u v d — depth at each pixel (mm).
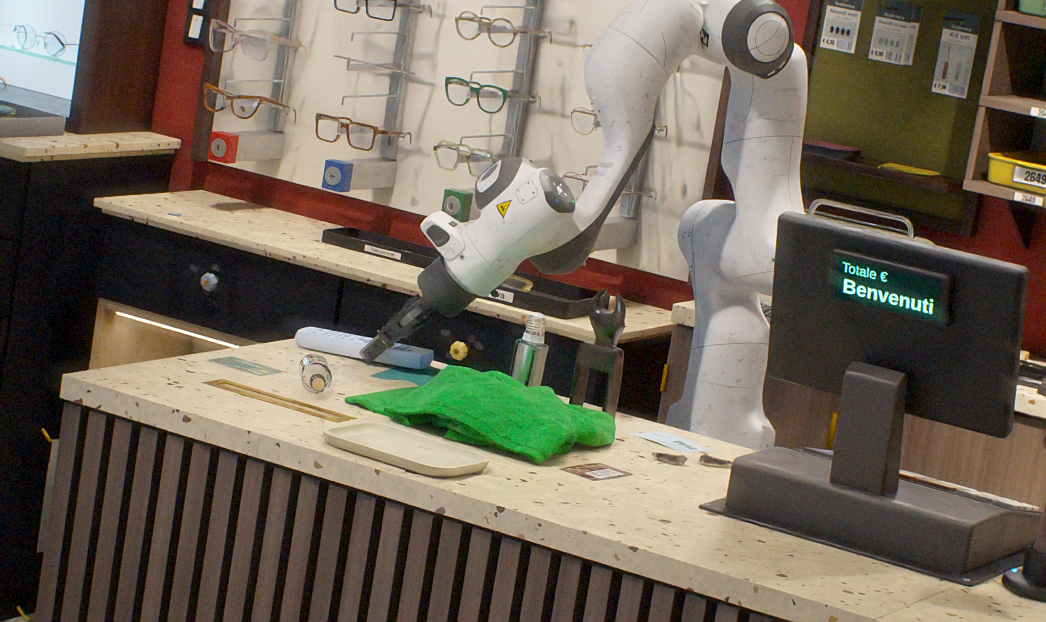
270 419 3758
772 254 4280
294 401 3871
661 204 5387
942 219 5116
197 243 5521
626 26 4181
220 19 5791
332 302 5388
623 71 4166
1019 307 3480
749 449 4026
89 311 5806
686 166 5356
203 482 3730
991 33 5052
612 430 3924
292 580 3677
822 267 3594
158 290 5574
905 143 5145
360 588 3630
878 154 5171
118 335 5717
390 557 3605
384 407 3904
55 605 3866
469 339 5255
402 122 5638
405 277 5318
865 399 3570
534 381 4127
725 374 4373
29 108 5757
